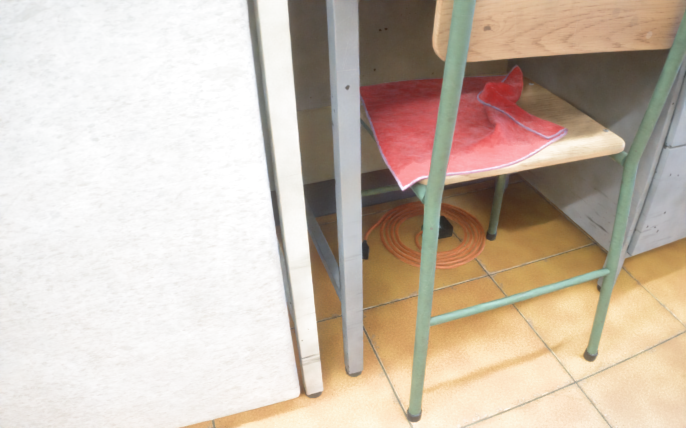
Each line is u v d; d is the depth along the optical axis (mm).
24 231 512
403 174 669
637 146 688
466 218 1321
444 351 969
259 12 491
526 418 832
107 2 418
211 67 486
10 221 499
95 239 548
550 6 506
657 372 886
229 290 656
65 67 436
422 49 1127
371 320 1045
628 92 867
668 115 791
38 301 567
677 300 1042
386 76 1137
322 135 1230
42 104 447
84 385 668
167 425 774
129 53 451
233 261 631
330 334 1016
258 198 591
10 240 511
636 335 969
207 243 603
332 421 847
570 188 1097
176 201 557
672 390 848
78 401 682
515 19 506
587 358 922
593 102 964
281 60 527
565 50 553
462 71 506
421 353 759
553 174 1147
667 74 604
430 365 942
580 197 1069
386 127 773
